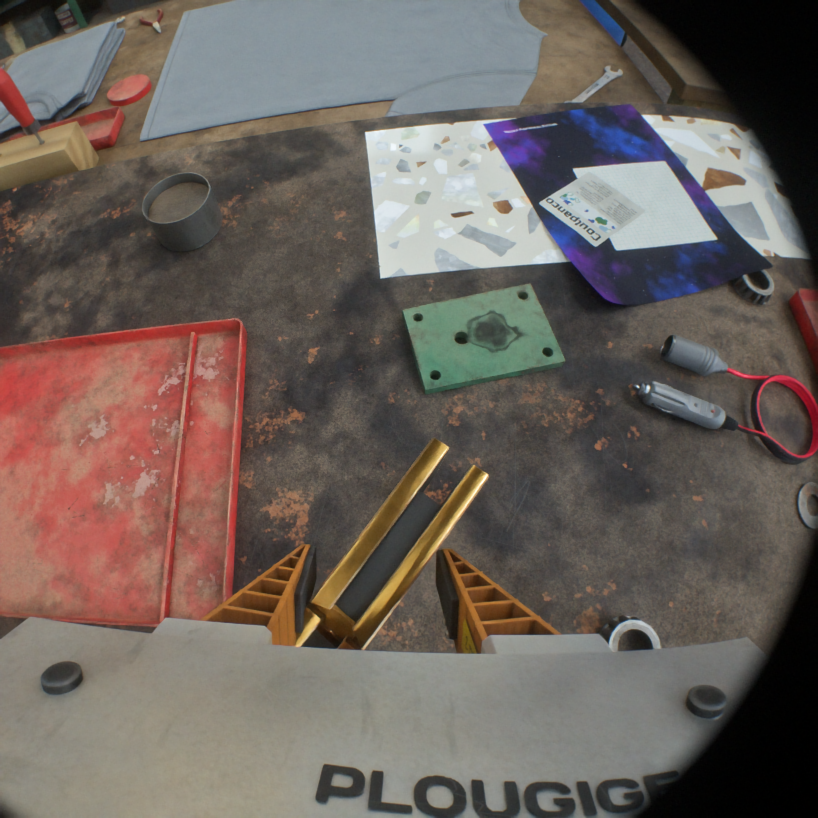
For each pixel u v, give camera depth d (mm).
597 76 614
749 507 310
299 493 372
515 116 522
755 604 281
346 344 423
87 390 444
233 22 825
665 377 363
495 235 449
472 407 379
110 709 57
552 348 379
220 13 855
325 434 389
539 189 465
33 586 370
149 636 74
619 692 56
